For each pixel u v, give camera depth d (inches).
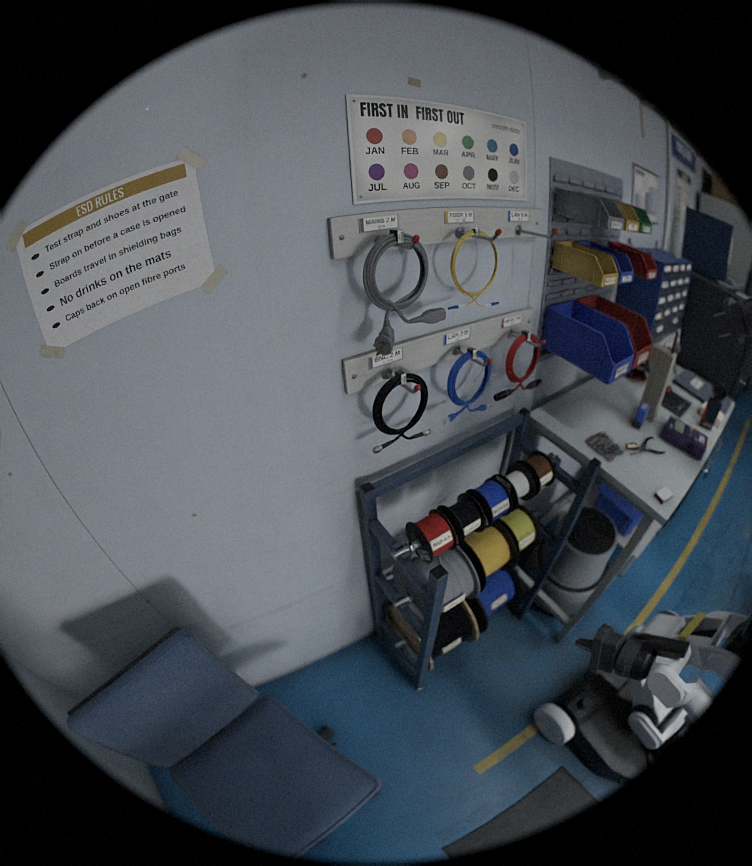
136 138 13.19
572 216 29.66
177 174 15.92
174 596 32.27
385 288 27.49
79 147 11.39
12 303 13.71
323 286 24.96
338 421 31.92
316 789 25.95
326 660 55.20
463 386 37.77
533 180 28.19
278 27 12.21
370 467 36.86
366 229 23.52
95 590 26.67
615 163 31.89
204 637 37.92
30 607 22.82
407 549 33.69
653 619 33.40
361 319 27.92
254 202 19.40
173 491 26.84
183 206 17.26
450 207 25.59
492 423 43.89
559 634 52.53
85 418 20.23
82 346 18.04
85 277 16.09
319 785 26.36
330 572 42.89
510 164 25.95
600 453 38.19
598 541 51.19
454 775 37.86
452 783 36.77
